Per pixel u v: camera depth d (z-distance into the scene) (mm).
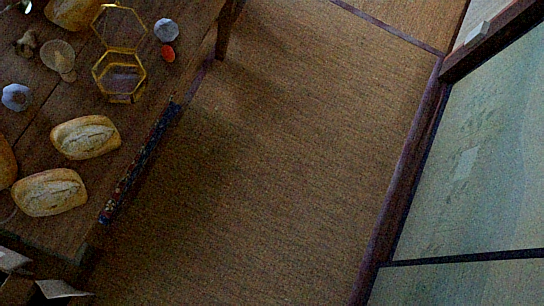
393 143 1835
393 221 1745
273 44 1856
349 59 1903
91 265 1507
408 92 1912
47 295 1196
